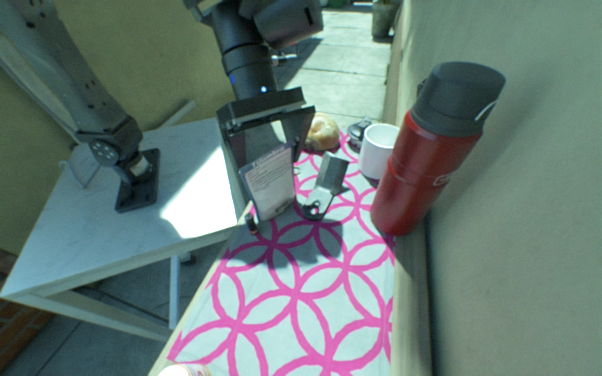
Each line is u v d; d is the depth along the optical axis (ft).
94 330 3.233
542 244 0.552
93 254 1.275
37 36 0.915
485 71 0.673
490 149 0.861
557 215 0.530
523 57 0.789
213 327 0.946
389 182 0.993
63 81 1.038
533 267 0.562
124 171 1.486
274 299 1.011
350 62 9.554
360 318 0.950
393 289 1.022
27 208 2.632
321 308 0.980
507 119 0.799
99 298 3.529
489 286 0.700
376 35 11.634
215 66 5.154
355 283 1.045
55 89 1.074
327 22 13.946
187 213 1.444
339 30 12.724
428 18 2.850
